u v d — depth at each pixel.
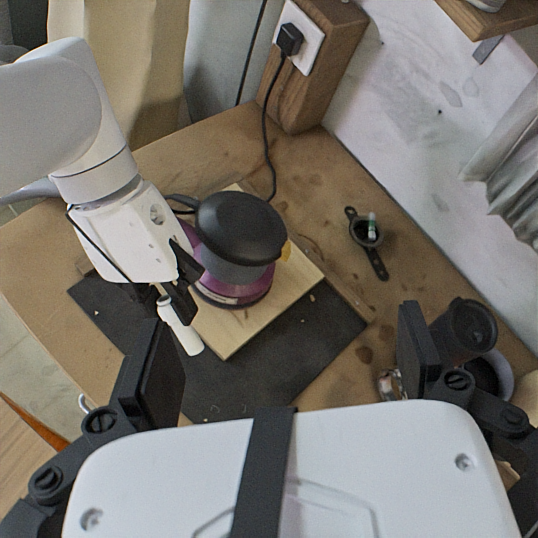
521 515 0.117
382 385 0.701
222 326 0.579
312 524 0.084
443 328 0.605
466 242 0.858
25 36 0.739
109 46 0.538
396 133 0.767
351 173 0.821
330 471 0.093
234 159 0.685
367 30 0.657
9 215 1.034
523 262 0.822
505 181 0.673
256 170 0.703
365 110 0.765
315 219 0.743
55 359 0.455
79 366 0.471
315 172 0.773
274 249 0.519
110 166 0.325
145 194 0.364
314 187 0.762
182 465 0.087
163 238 0.390
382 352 0.738
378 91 0.726
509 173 0.658
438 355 0.147
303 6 0.571
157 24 0.554
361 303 0.731
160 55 0.629
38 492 0.089
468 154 0.727
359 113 0.775
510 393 0.766
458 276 0.897
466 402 0.136
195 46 0.848
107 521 0.074
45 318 0.459
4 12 0.575
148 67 0.606
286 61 0.651
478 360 0.798
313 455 0.095
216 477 0.086
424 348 0.149
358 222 0.779
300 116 0.726
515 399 0.843
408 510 0.090
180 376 0.150
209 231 0.477
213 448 0.092
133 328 0.521
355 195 0.810
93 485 0.079
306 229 0.726
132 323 0.522
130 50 0.566
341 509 0.087
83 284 0.496
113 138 0.321
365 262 0.776
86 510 0.075
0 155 0.176
